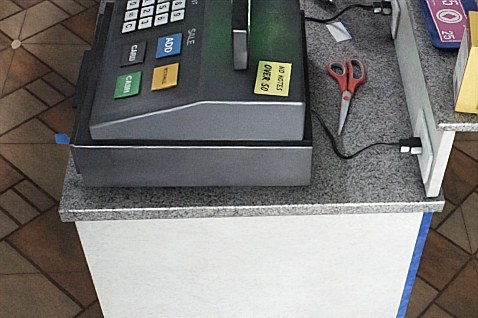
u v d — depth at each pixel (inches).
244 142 45.53
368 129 53.62
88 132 44.33
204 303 56.16
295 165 47.14
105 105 44.07
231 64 45.13
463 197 98.80
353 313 60.38
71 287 82.00
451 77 47.31
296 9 49.69
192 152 45.11
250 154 45.87
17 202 88.47
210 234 49.86
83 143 43.71
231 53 45.80
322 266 54.62
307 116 47.79
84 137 44.03
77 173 46.18
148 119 43.26
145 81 44.82
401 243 53.81
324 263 54.36
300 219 50.00
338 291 57.53
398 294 59.12
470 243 93.80
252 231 50.26
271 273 54.38
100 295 53.44
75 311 80.15
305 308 58.75
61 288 81.75
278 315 58.98
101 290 52.99
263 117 44.28
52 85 102.05
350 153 51.80
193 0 49.36
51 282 82.07
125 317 56.09
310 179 48.42
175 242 49.99
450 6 51.89
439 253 92.08
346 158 50.73
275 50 46.57
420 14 51.35
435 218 95.73
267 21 48.38
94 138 43.91
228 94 43.37
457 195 98.89
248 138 45.46
